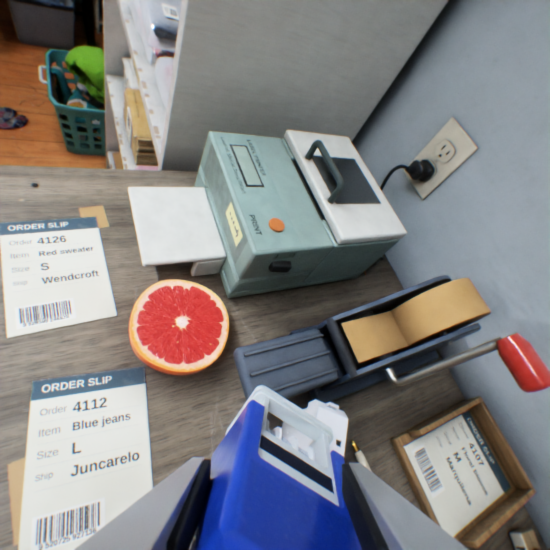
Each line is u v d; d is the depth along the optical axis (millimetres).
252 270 395
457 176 521
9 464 285
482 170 487
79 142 1507
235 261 408
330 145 510
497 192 473
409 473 413
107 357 359
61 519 279
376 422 443
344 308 526
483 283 503
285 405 115
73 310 370
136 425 335
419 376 364
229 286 434
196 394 375
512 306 471
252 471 76
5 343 330
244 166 428
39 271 377
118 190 479
